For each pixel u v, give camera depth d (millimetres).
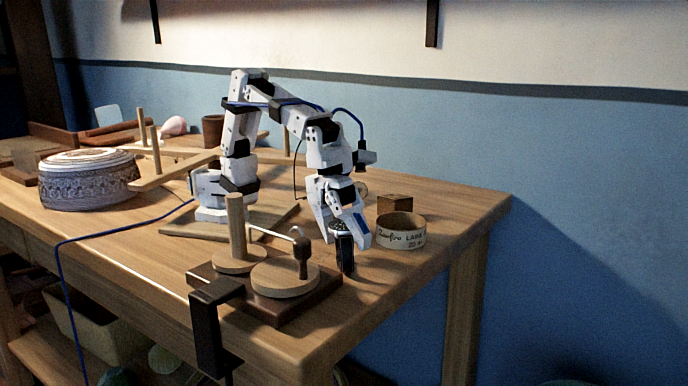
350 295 575
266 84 672
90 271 832
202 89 1461
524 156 907
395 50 1015
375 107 1086
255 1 1226
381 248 700
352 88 1111
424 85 995
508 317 1022
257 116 726
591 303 904
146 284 616
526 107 880
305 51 1168
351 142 1157
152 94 1640
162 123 1651
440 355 1167
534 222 930
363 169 666
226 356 564
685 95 729
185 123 1491
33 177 1003
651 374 872
